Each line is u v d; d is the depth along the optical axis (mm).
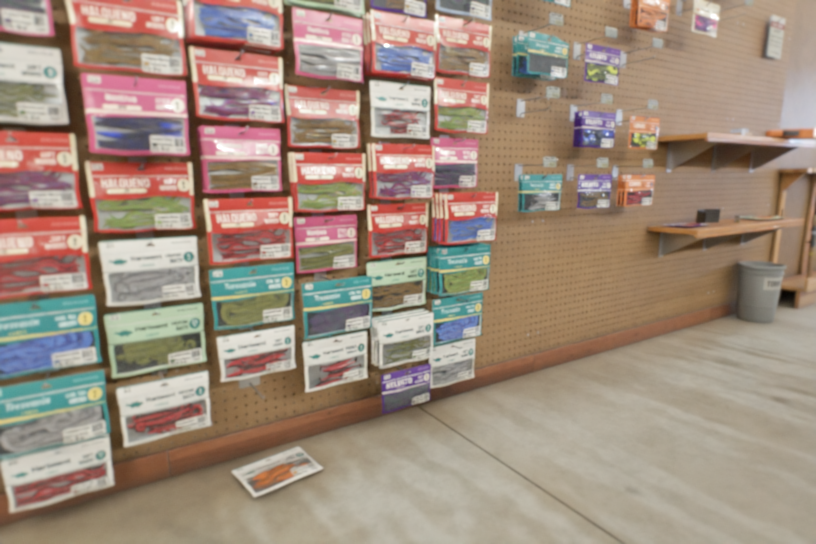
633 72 1906
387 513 1080
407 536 1010
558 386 1730
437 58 1335
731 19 2200
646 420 1485
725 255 2493
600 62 1634
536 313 1827
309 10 1226
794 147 2335
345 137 1252
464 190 1565
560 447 1339
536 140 1694
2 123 954
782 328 2373
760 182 2570
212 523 1052
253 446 1313
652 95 1988
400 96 1293
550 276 1836
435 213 1425
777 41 2382
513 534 1014
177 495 1145
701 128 2207
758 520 1051
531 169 1702
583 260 1921
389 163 1287
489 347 1727
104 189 991
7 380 1020
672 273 2264
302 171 1186
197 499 1131
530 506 1100
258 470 1212
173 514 1081
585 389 1704
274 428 1337
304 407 1386
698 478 1198
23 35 950
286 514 1078
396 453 1315
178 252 1070
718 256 2458
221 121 1159
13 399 939
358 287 1287
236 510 1092
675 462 1266
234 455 1289
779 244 2850
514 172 1664
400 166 1303
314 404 1401
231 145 1102
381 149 1273
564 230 1839
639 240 2092
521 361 1808
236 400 1281
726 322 2476
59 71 936
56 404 975
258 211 1127
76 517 1073
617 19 1813
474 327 1562
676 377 1801
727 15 2179
